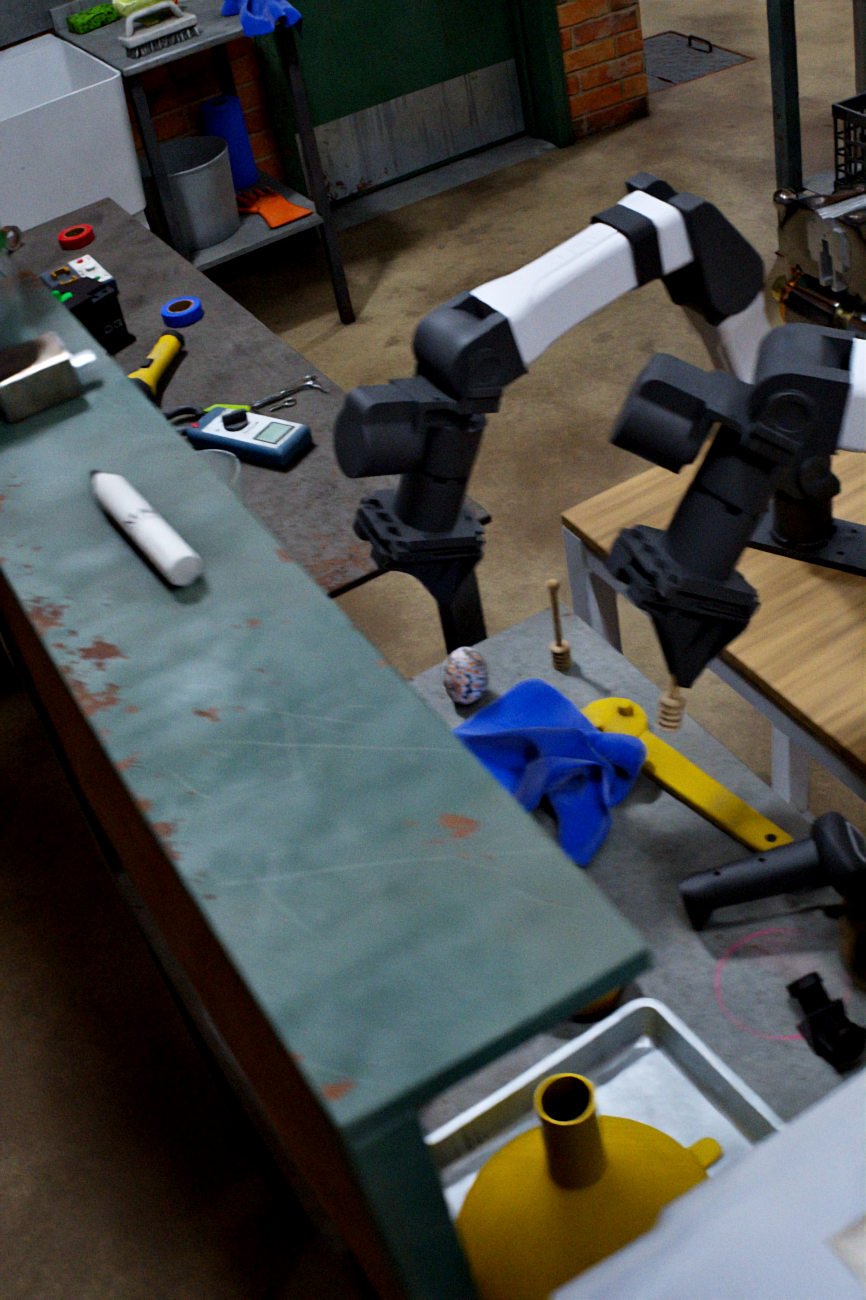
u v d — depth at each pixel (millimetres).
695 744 1375
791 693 1354
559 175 4325
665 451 982
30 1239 1951
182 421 1870
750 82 4702
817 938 1183
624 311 3623
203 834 596
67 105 3073
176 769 628
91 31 3447
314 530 1637
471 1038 500
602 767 1291
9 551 779
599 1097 1105
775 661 1390
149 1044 2186
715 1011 1149
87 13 3448
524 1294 947
